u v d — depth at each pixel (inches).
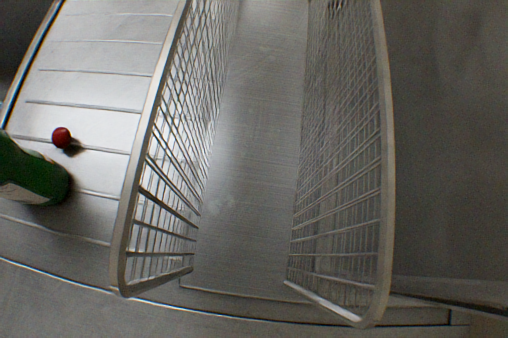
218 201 11.09
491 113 5.21
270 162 11.58
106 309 9.91
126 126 12.15
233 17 13.60
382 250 3.63
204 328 9.91
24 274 10.03
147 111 4.02
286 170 11.52
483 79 5.48
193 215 9.91
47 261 10.40
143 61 13.09
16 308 9.61
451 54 6.52
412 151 7.63
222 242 10.67
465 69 6.03
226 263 10.46
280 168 11.53
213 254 10.54
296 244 10.74
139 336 9.69
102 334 9.62
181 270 8.13
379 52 4.51
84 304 9.90
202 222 10.85
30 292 9.85
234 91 12.41
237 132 11.89
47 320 9.59
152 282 5.07
